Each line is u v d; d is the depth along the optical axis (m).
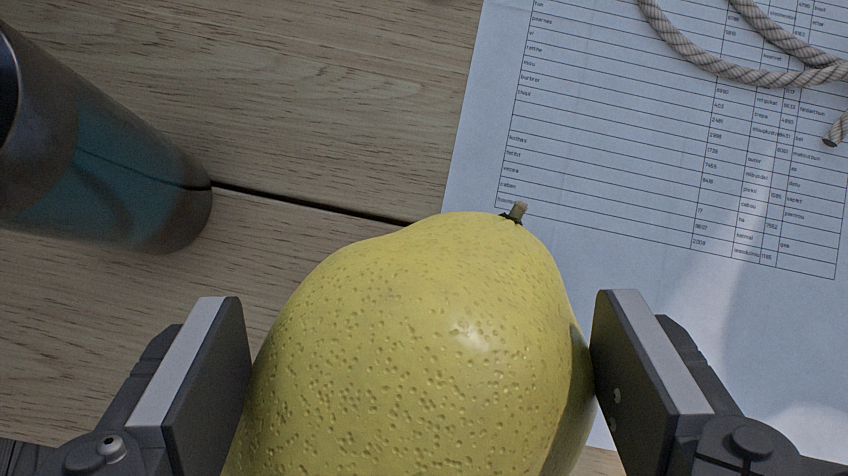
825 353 0.342
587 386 0.118
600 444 0.332
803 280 0.346
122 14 0.340
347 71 0.344
